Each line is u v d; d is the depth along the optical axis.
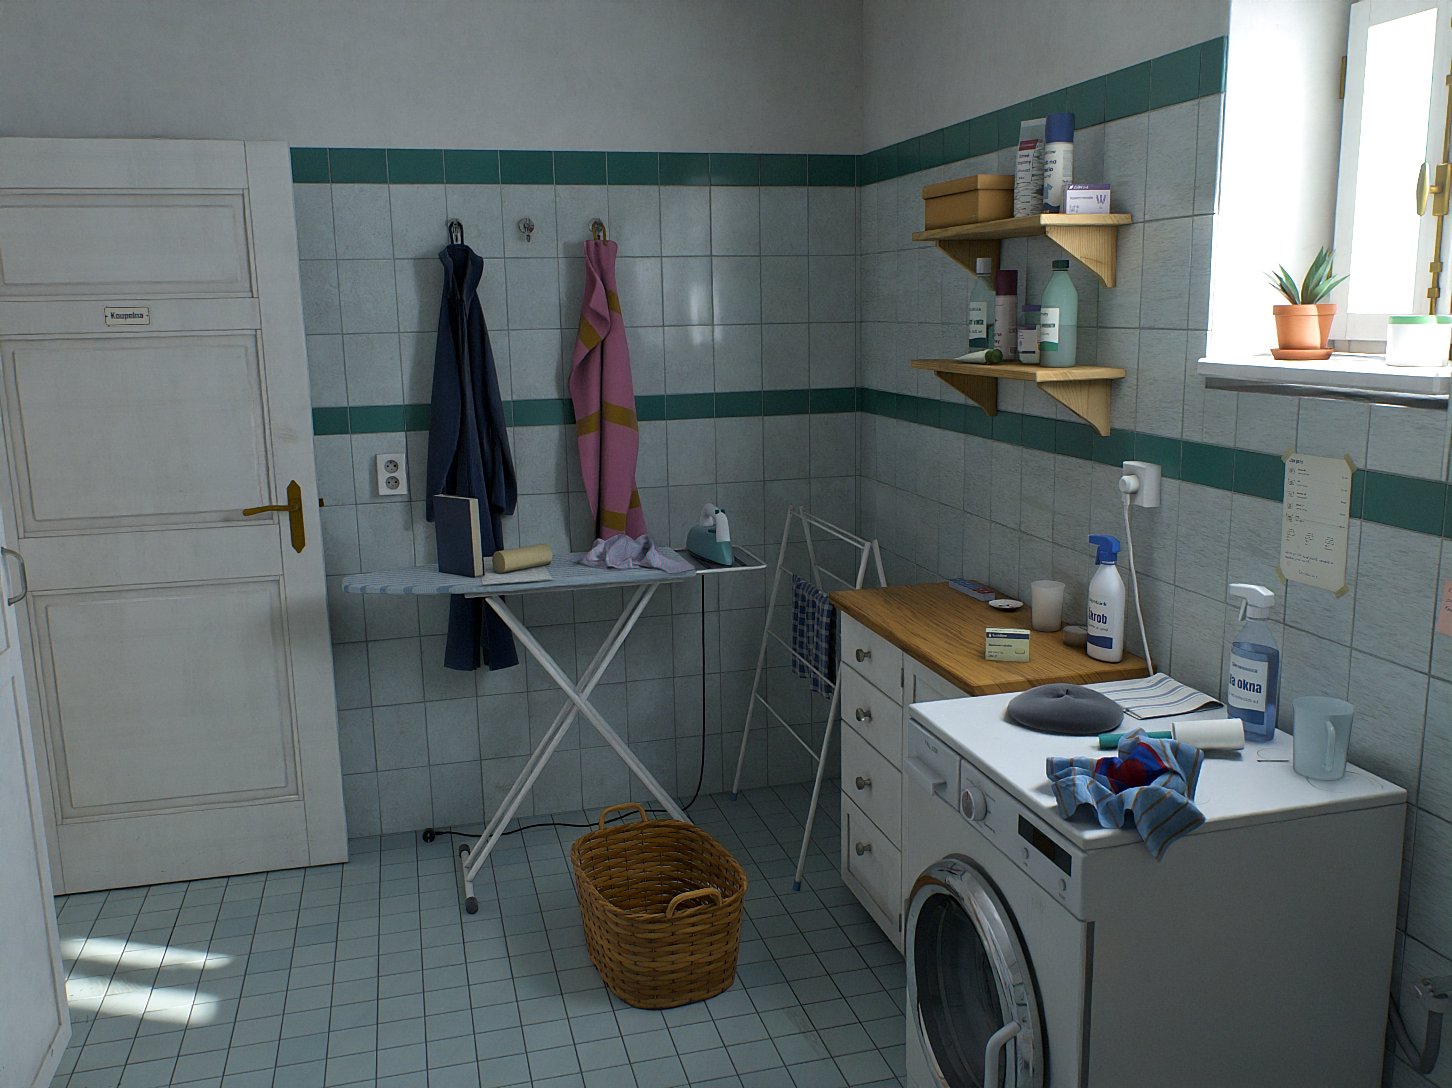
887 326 3.638
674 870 3.189
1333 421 1.928
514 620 3.390
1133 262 2.416
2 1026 2.150
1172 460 2.338
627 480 3.556
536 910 3.246
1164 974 1.729
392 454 3.507
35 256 3.074
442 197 3.449
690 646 3.884
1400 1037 1.853
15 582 3.195
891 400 3.647
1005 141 2.876
